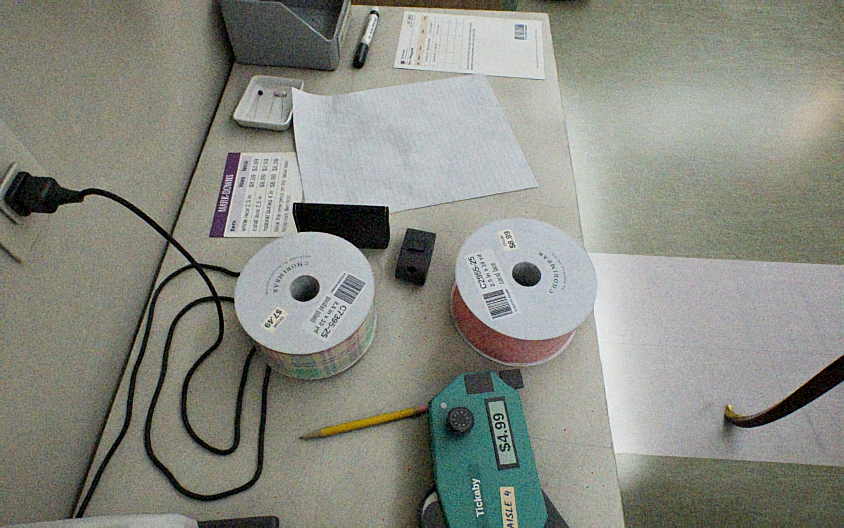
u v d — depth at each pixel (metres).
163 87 0.584
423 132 0.686
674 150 1.885
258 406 0.493
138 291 0.554
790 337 1.494
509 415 0.448
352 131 0.687
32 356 0.402
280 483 0.456
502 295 0.484
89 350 0.474
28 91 0.385
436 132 0.686
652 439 1.338
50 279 0.418
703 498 1.263
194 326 0.536
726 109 2.003
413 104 0.714
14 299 0.382
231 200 0.624
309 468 0.463
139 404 0.492
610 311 1.536
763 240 1.675
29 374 0.400
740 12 2.342
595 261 1.628
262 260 0.498
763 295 1.567
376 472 0.462
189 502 0.447
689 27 2.281
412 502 0.449
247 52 0.738
